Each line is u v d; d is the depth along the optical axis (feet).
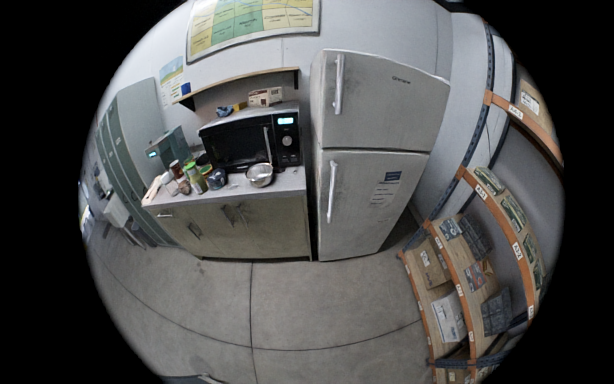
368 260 4.342
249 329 2.678
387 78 1.189
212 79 2.076
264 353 2.231
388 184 2.335
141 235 2.981
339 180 2.156
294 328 2.876
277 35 1.718
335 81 1.214
